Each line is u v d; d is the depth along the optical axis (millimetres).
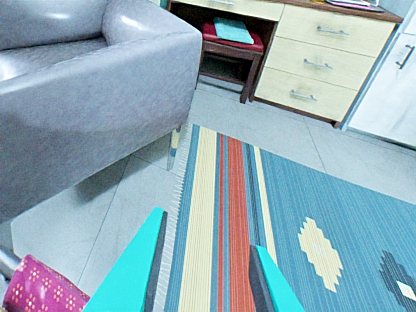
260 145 1143
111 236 774
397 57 1049
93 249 741
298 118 1327
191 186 937
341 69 1151
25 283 259
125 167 991
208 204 881
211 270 714
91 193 889
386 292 698
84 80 539
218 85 1546
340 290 695
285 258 753
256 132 1213
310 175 1017
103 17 1116
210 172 996
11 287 259
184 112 846
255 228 822
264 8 1194
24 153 518
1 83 458
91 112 585
